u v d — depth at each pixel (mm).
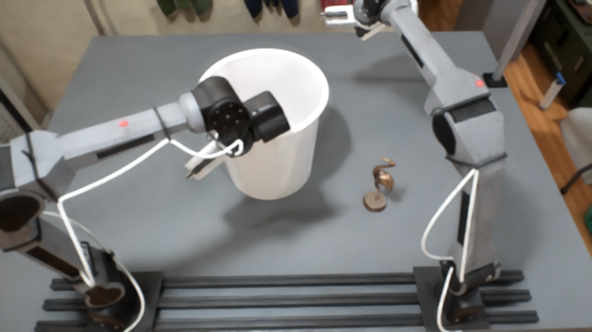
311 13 1860
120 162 1065
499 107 1192
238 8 1840
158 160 1070
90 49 1359
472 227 638
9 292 852
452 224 953
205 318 801
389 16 679
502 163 588
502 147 587
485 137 579
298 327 803
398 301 822
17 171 463
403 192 1008
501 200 994
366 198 983
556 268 886
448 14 3110
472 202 589
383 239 930
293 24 1906
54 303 822
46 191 472
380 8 679
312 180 1030
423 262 895
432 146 1100
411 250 913
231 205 985
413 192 1008
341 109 1186
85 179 1032
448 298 770
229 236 934
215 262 895
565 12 2515
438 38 1397
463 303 730
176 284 843
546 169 1052
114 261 732
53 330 787
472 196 585
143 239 929
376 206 969
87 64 1311
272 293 853
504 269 885
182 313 827
